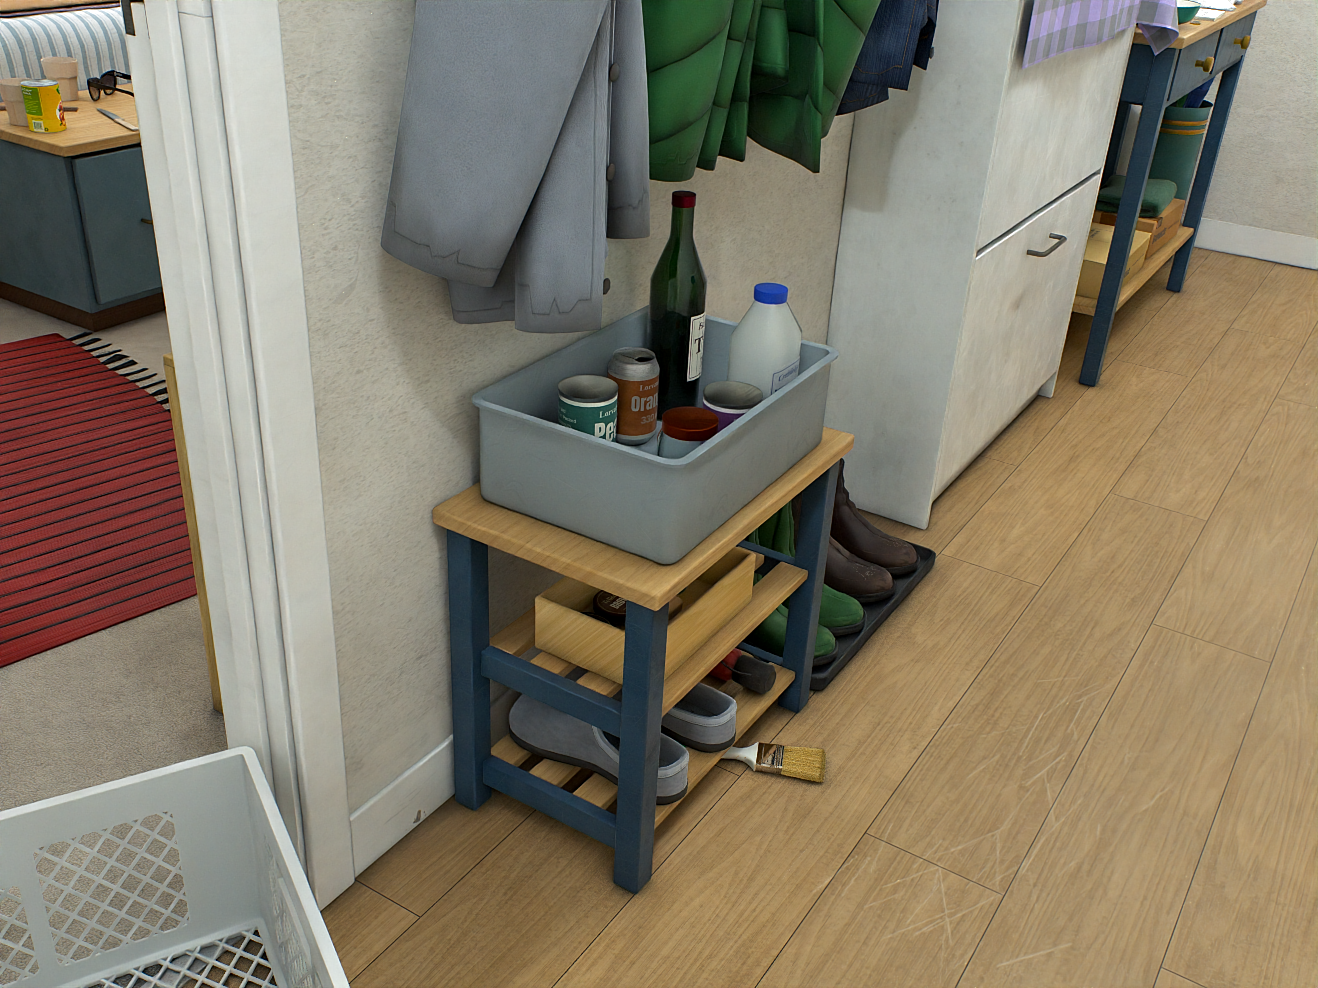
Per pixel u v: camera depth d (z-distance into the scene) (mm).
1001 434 2822
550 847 1641
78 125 2964
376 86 1226
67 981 1411
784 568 1795
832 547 2199
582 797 1618
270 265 1161
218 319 1184
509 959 1481
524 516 1479
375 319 1320
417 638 1552
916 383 2314
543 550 1416
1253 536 2471
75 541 2224
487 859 1617
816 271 2250
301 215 1193
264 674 1375
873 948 1524
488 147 1203
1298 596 2284
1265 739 1919
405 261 1242
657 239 1754
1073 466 2700
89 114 3063
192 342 1200
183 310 1206
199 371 1211
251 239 1134
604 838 1592
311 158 1183
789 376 1613
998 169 2140
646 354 1626
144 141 1142
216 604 1372
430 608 1556
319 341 1261
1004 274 2362
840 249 2293
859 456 2438
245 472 1253
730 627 1659
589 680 1543
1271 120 3924
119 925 1498
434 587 1550
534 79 1187
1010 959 1522
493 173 1213
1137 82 2788
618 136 1327
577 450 1396
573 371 1608
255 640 1354
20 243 3043
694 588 1726
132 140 2936
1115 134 3676
